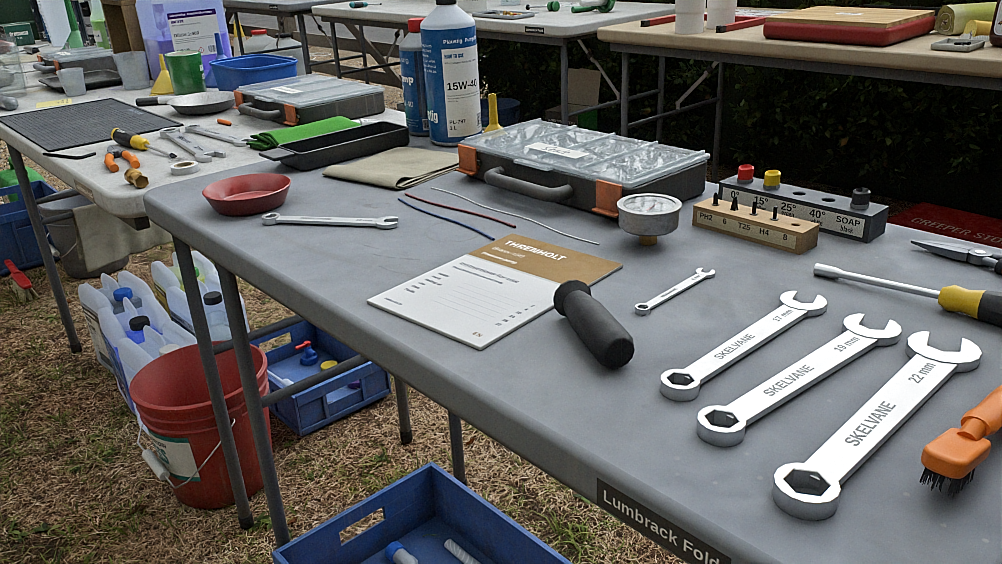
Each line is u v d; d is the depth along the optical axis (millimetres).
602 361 595
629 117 3888
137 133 1509
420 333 675
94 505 1650
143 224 1229
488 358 630
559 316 691
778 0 3132
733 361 599
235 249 879
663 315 683
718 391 571
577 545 1476
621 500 494
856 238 812
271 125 1528
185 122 1592
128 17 2020
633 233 807
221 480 1585
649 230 797
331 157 1168
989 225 2423
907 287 683
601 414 552
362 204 999
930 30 2150
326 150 1159
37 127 1604
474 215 941
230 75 1765
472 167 1050
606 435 529
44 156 1410
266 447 1259
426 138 1294
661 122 3347
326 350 2168
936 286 708
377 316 708
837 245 804
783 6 3124
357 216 958
